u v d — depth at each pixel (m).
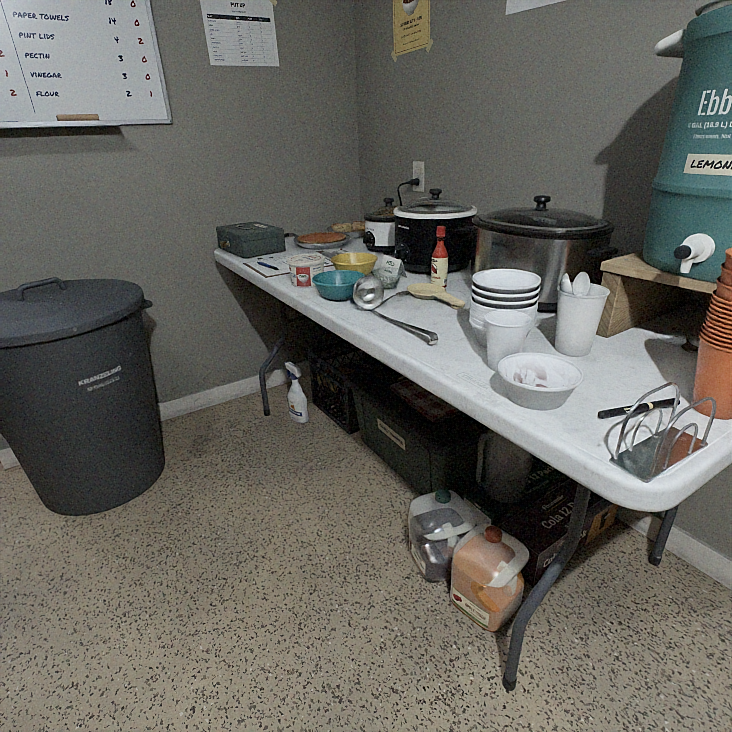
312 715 1.041
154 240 1.873
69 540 1.522
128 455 1.607
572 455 0.660
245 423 2.109
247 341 2.251
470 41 1.530
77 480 1.538
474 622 1.224
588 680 1.087
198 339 2.116
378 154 2.091
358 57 2.028
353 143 2.182
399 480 1.731
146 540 1.512
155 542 1.503
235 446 1.955
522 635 0.988
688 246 0.778
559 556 0.980
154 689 1.101
